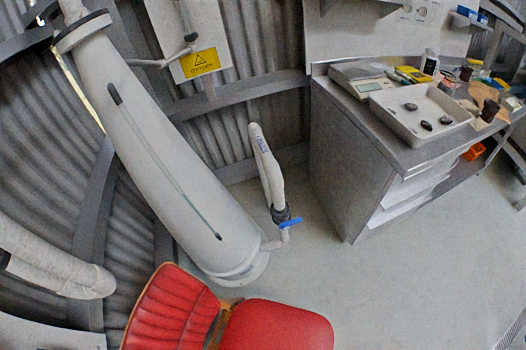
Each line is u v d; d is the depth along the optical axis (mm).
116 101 343
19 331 145
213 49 704
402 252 1196
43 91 495
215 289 1230
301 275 1228
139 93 417
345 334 960
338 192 1131
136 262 985
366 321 983
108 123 395
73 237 602
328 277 1194
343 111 789
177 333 520
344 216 1145
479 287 878
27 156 413
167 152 529
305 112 1465
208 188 713
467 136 592
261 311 726
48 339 214
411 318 922
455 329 777
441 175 783
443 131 528
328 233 1376
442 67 1017
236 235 916
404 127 569
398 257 1182
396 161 574
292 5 826
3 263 142
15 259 172
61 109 643
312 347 610
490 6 665
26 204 395
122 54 587
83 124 796
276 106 1328
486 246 1031
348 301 1080
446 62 1024
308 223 1443
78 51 258
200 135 1333
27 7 251
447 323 823
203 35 646
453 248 1113
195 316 593
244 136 1445
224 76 1058
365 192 832
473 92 771
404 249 1206
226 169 1585
